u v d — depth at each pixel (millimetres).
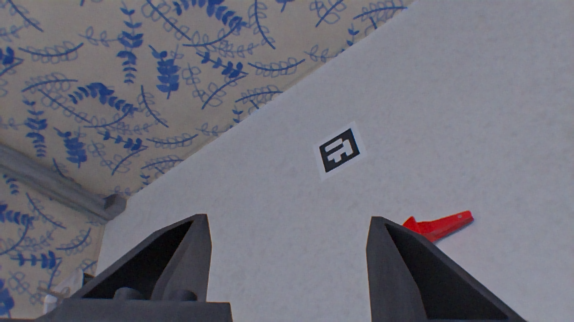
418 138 444
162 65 587
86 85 592
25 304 577
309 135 555
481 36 467
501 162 373
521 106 390
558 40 404
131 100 621
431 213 388
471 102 427
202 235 112
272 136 604
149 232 664
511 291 313
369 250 119
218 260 530
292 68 620
